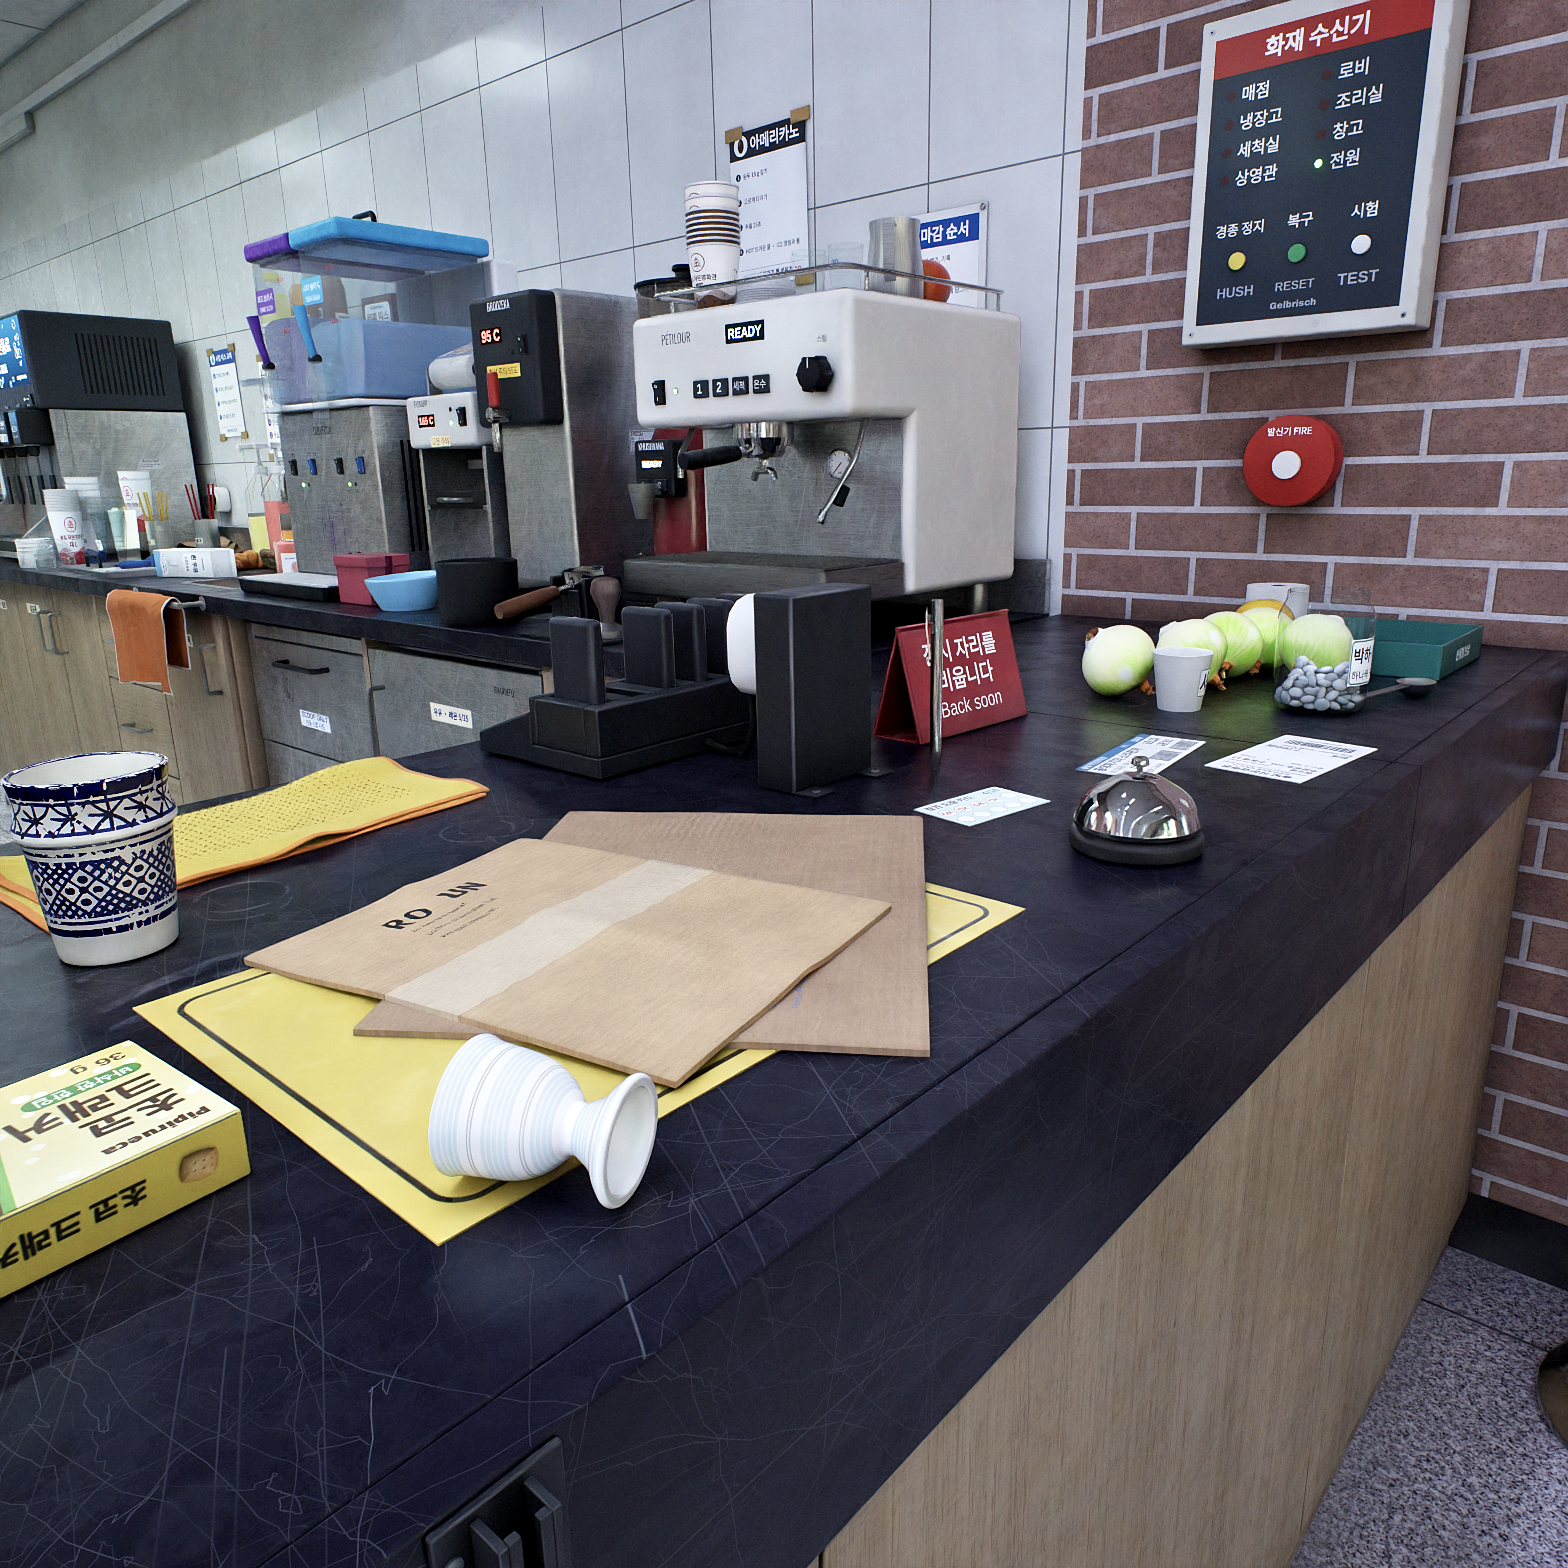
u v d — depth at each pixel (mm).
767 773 900
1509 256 1405
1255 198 1511
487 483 2224
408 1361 329
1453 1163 1524
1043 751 1005
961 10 1805
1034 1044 500
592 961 576
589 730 930
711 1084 471
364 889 706
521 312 1984
